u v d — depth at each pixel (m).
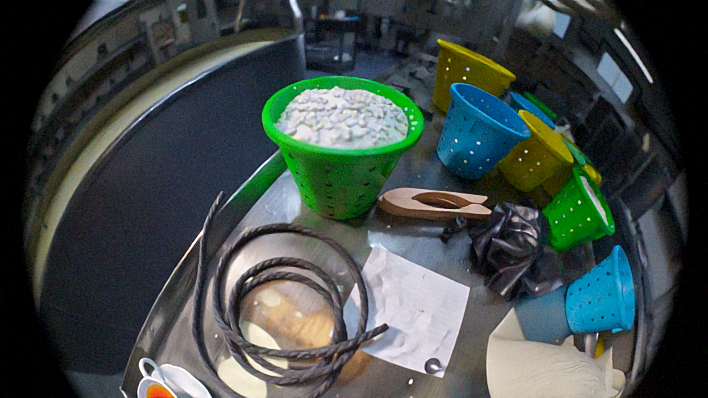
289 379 0.166
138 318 0.533
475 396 0.163
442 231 0.309
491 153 0.302
